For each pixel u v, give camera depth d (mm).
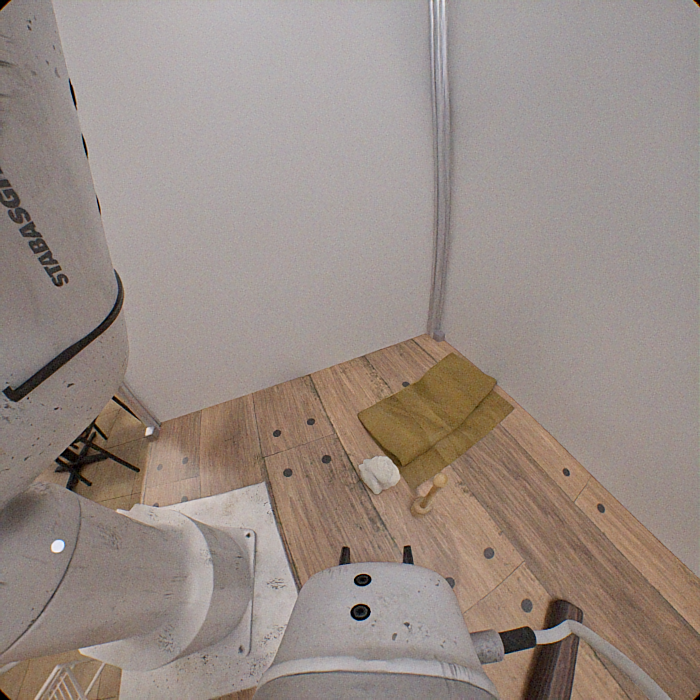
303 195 247
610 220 120
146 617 61
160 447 284
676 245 79
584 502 165
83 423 61
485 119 180
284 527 206
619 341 144
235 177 201
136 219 171
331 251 306
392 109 209
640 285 113
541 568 130
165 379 293
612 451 160
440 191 293
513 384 310
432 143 255
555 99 107
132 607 56
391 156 252
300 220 265
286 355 369
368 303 379
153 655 57
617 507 144
